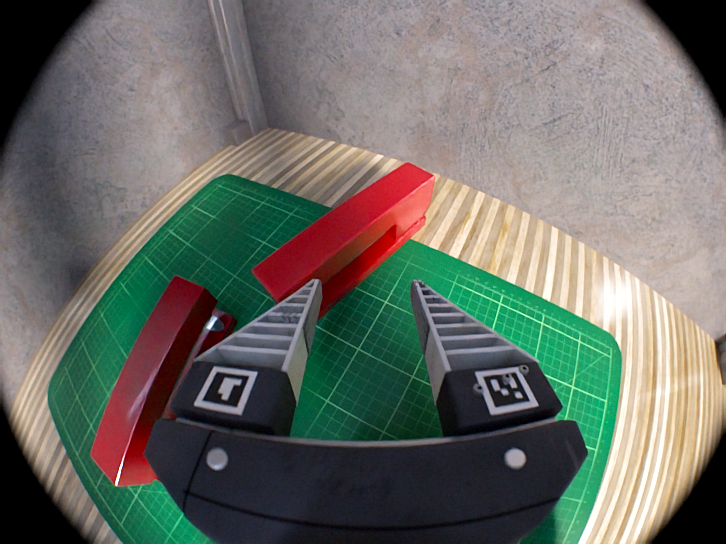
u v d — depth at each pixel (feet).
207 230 0.949
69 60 0.337
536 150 0.784
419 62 0.764
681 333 0.640
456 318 0.381
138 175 0.950
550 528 0.375
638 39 0.271
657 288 0.756
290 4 0.727
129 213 0.990
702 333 0.615
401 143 1.107
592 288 0.795
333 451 0.180
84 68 0.422
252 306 0.765
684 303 0.666
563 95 0.576
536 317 0.732
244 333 0.332
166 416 0.522
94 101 0.554
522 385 0.244
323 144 1.290
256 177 1.145
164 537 0.342
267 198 1.038
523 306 0.755
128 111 0.733
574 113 0.595
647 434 0.461
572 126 0.632
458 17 0.559
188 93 0.961
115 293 0.782
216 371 0.261
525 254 0.882
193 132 1.122
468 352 0.303
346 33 0.777
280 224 0.951
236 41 0.903
